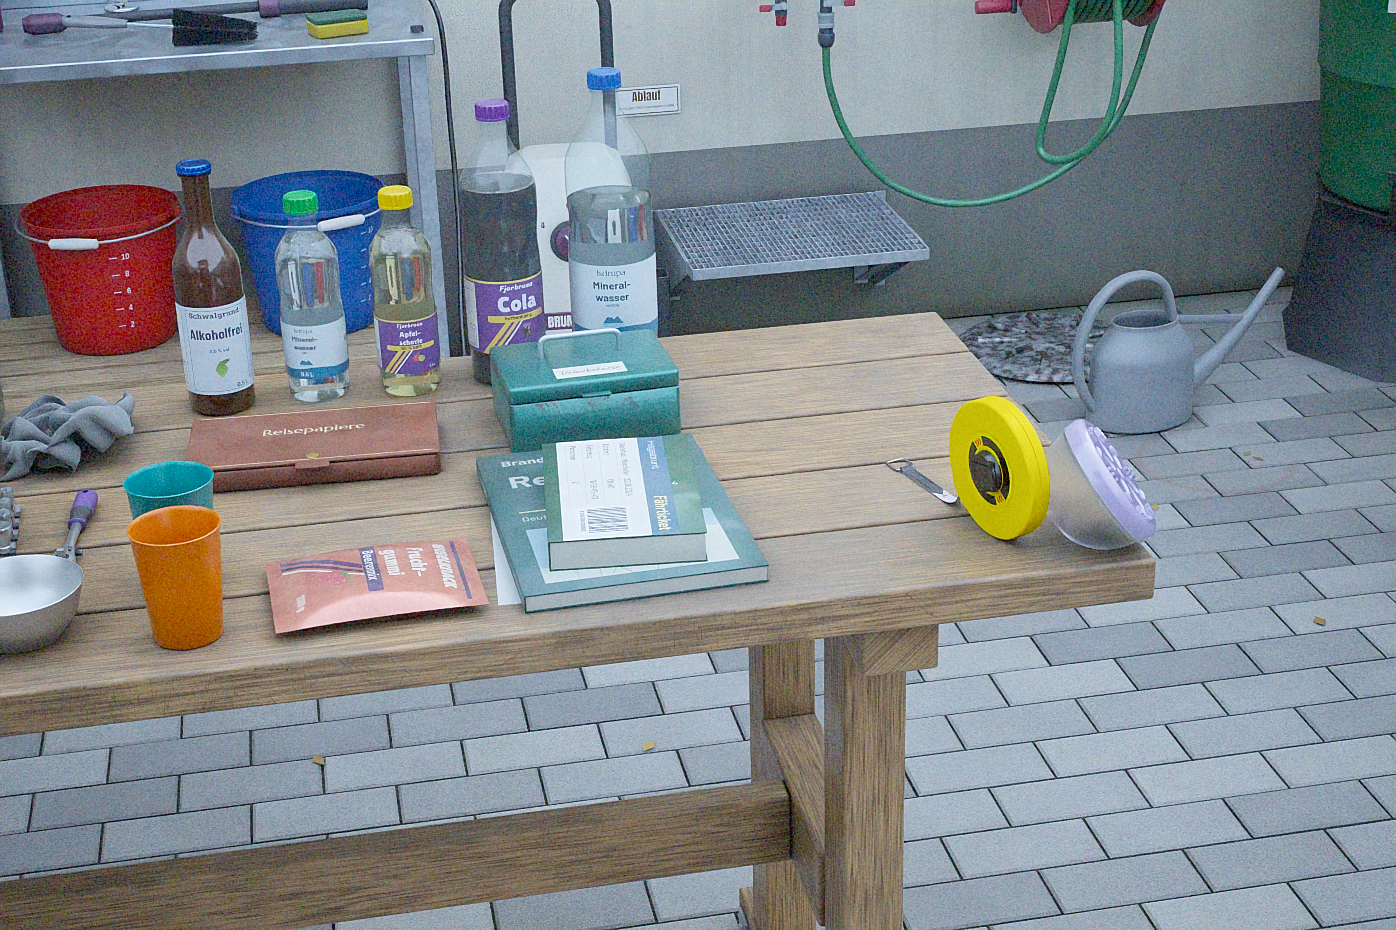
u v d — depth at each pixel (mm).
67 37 3759
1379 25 4048
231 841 2873
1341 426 4055
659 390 2094
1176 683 3195
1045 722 3099
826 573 1835
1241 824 2860
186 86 4135
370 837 2187
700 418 2156
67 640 1760
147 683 1702
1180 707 3128
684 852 2236
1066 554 1857
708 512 1914
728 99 4359
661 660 3295
